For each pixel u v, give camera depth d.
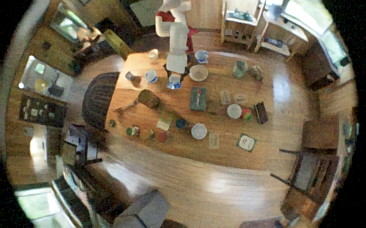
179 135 0.606
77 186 1.146
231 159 0.507
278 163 0.914
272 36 1.046
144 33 1.915
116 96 0.789
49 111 1.819
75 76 2.642
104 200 1.083
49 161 1.464
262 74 0.518
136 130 0.638
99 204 0.961
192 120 0.605
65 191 0.991
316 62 0.550
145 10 1.285
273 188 0.840
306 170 0.444
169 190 1.216
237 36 1.236
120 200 1.338
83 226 0.589
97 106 1.850
